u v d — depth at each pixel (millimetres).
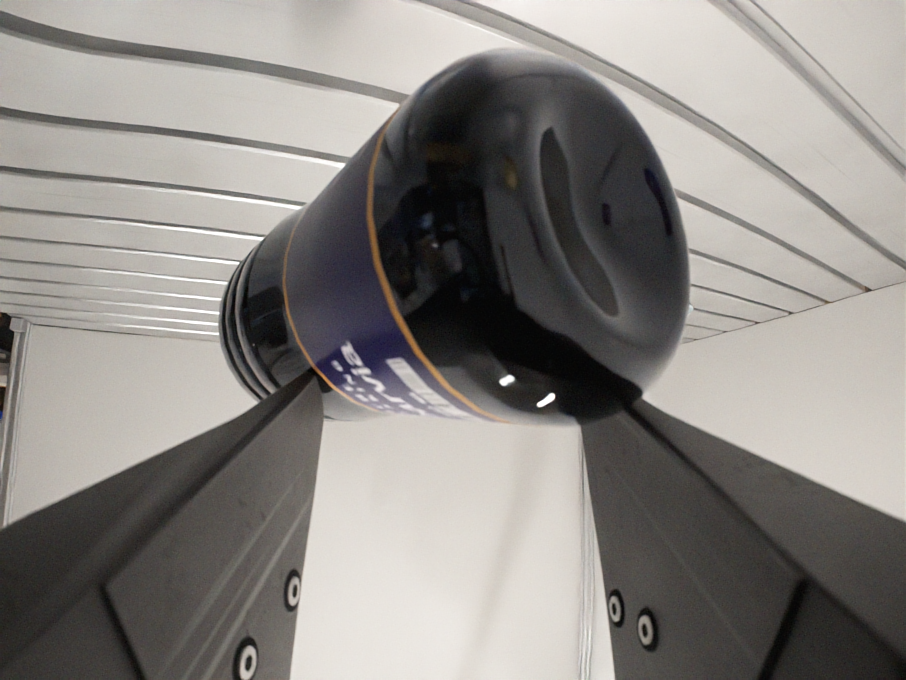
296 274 86
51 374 559
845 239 319
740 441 613
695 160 238
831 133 196
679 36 153
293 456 83
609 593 78
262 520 69
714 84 177
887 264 367
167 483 52
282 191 275
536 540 837
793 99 177
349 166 73
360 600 682
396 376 72
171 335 636
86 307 488
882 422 424
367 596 688
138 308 501
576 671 810
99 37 150
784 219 297
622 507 76
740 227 318
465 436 822
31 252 326
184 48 156
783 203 274
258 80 181
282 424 79
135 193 259
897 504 400
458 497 791
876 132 206
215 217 301
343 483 716
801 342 538
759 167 238
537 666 779
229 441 65
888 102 171
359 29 158
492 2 146
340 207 70
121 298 462
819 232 312
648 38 157
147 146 215
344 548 692
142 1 130
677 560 56
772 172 246
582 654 809
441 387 65
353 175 68
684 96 188
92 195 254
